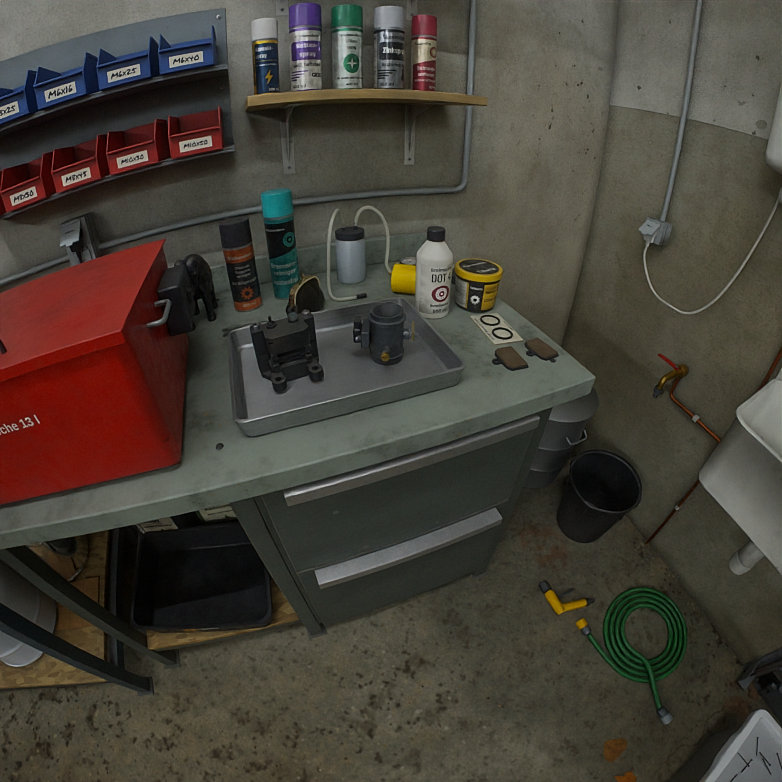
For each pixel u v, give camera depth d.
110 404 0.361
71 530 0.385
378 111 0.768
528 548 1.259
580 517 1.171
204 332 0.732
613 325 1.241
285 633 1.013
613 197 1.072
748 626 0.774
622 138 0.945
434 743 0.759
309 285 0.736
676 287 0.953
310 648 0.982
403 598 1.005
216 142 0.566
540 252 1.204
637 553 1.198
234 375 0.566
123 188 0.646
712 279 0.827
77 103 0.416
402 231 0.989
